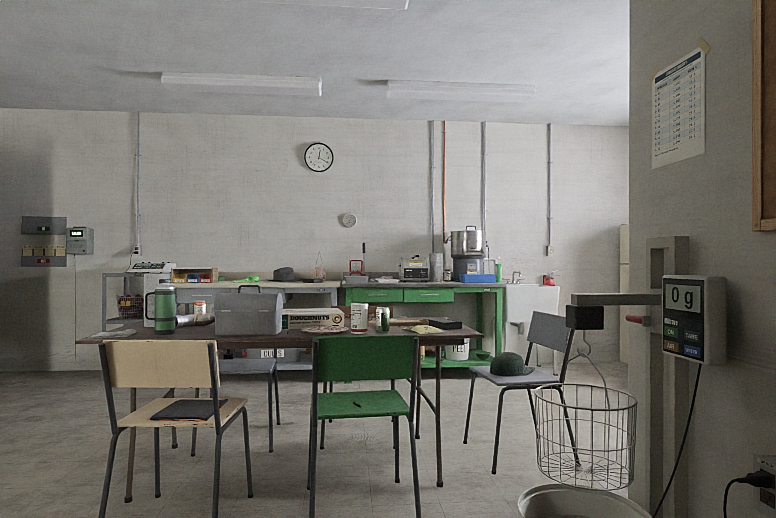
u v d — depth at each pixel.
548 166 5.267
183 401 2.084
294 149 5.030
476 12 2.938
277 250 5.014
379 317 2.347
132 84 4.140
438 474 2.345
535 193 5.254
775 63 1.020
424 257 5.148
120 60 3.650
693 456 1.275
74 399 3.812
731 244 1.151
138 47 3.429
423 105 4.666
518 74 3.896
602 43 3.345
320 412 1.993
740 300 1.124
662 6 1.406
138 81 4.071
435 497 2.230
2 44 3.389
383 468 2.545
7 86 4.196
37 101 4.584
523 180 5.242
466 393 4.024
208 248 4.954
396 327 2.560
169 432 3.076
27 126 4.802
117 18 3.023
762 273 1.065
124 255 4.882
